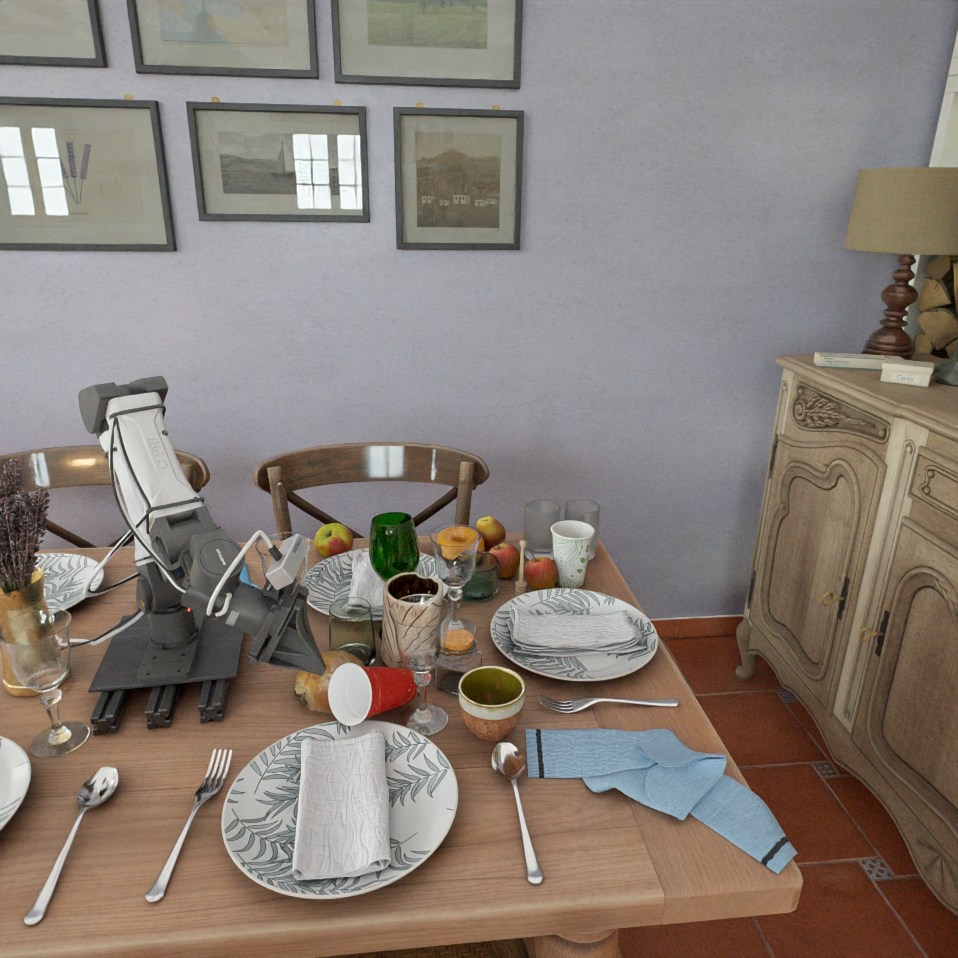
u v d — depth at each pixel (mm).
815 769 2025
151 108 1844
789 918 1603
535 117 1970
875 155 2104
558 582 1385
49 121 1843
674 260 2146
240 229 1987
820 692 1898
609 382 2255
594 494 2383
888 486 1631
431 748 944
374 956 1030
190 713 1034
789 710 2258
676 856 821
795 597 2020
